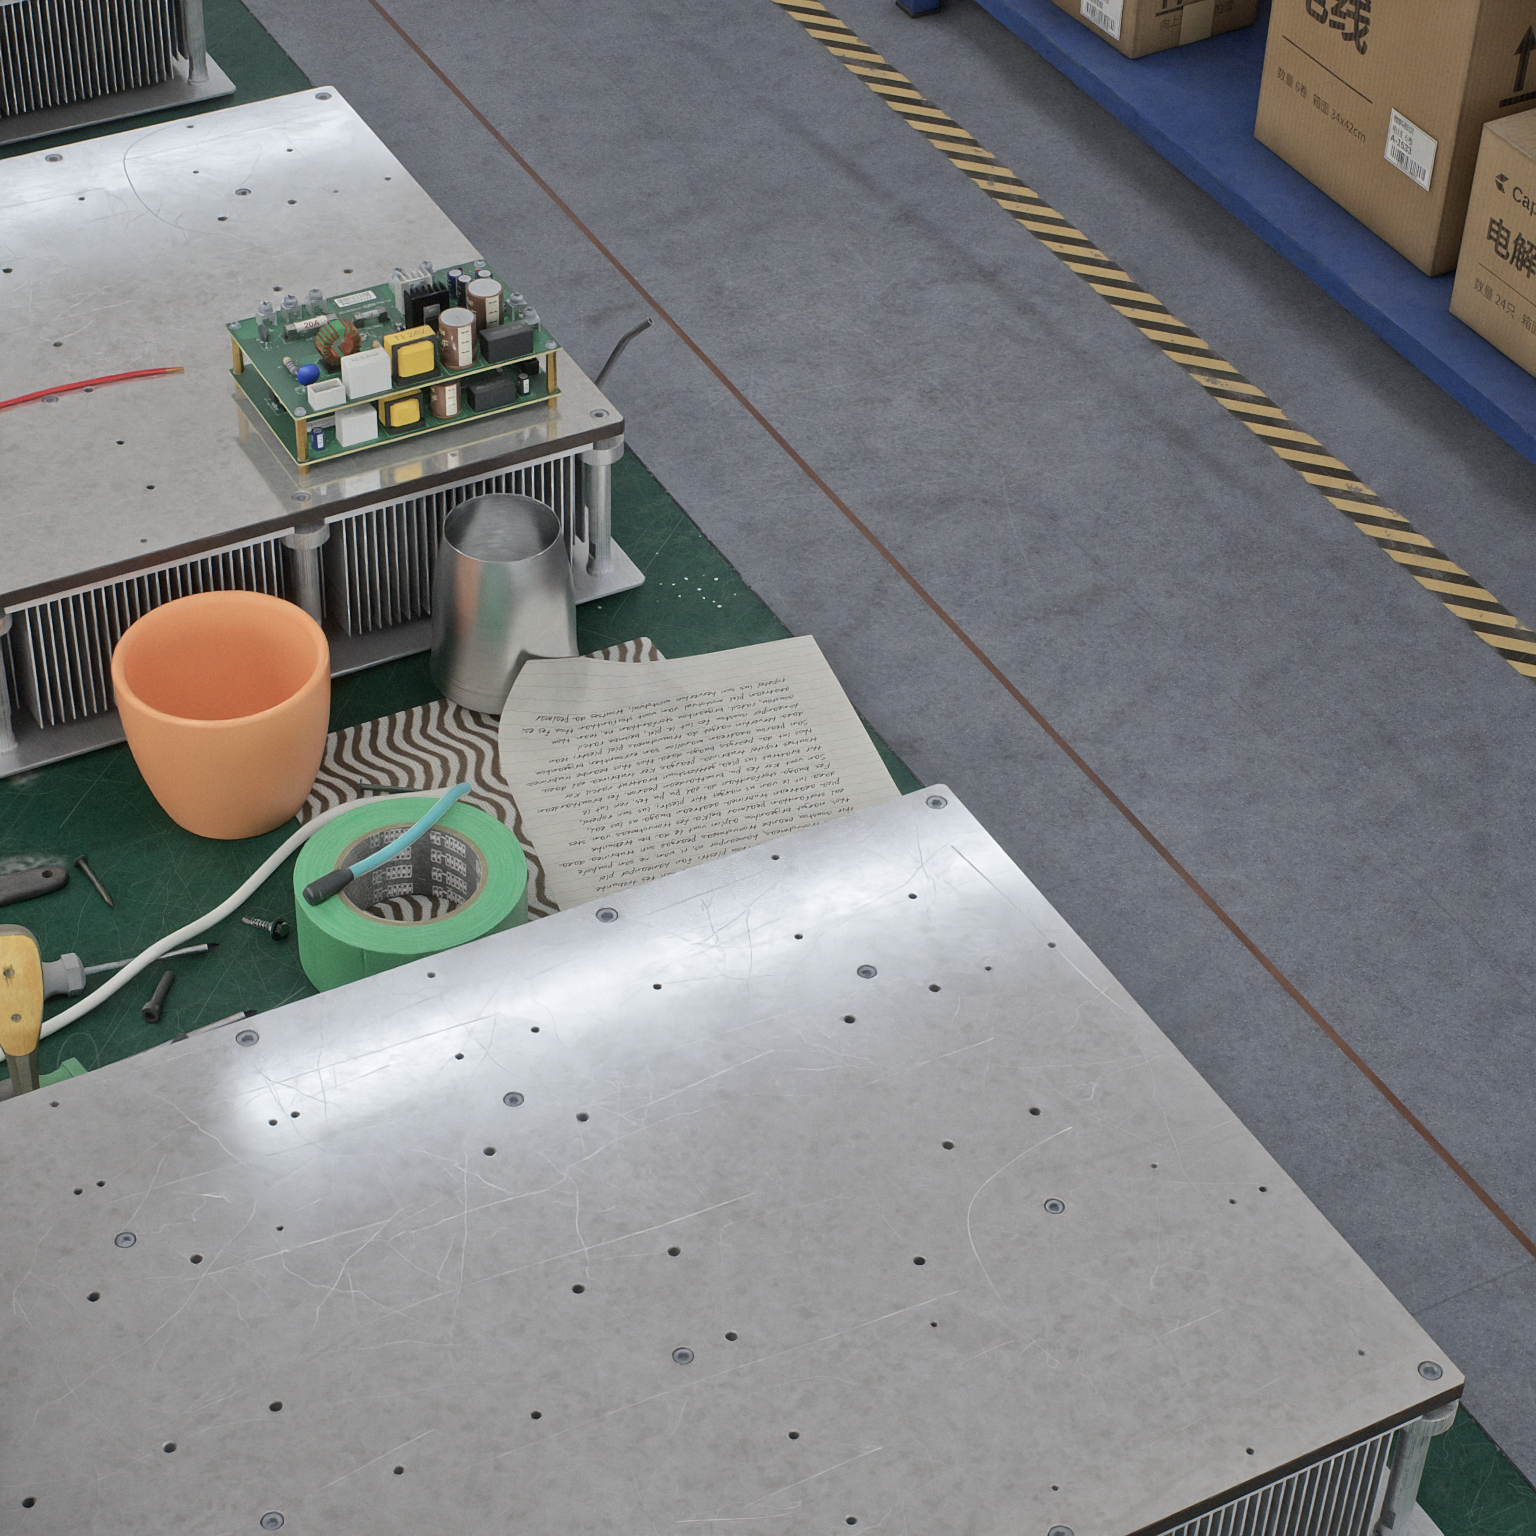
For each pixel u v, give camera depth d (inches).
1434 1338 106.29
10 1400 56.56
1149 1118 62.45
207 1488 55.32
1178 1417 57.11
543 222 155.71
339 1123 61.67
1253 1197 61.02
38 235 84.61
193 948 71.71
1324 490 141.41
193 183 86.78
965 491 140.51
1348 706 130.44
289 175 87.24
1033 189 159.45
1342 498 141.01
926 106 165.14
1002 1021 64.28
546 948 65.40
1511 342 140.38
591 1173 60.93
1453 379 140.28
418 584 79.35
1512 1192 111.18
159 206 85.86
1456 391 140.34
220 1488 55.32
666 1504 55.38
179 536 75.19
